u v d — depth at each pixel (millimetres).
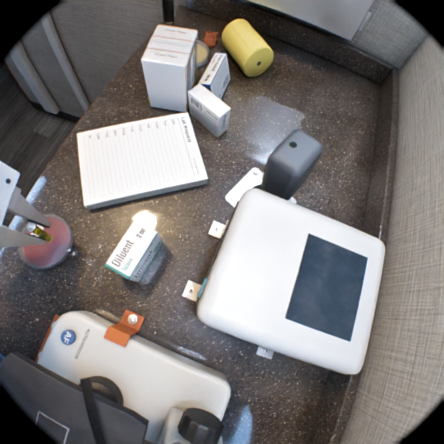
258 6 546
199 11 587
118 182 399
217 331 370
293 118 515
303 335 243
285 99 529
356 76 591
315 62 584
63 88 1141
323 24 445
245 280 252
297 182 294
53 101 1270
